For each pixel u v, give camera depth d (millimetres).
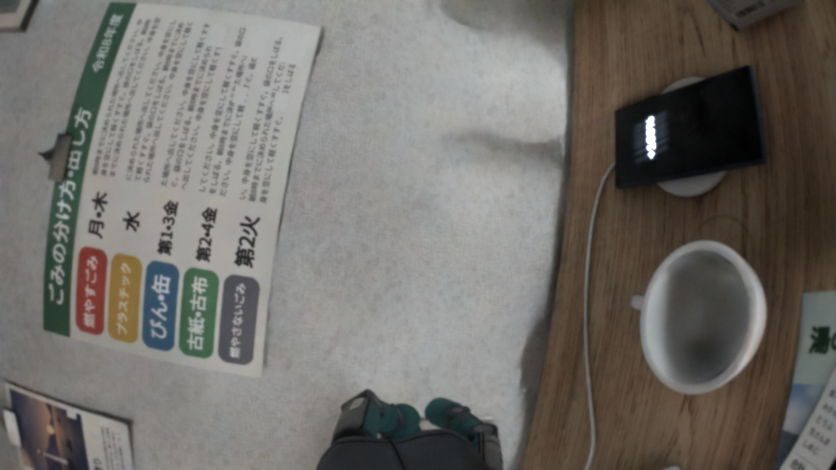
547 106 444
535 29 442
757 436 180
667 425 258
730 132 231
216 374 327
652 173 303
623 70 365
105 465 276
